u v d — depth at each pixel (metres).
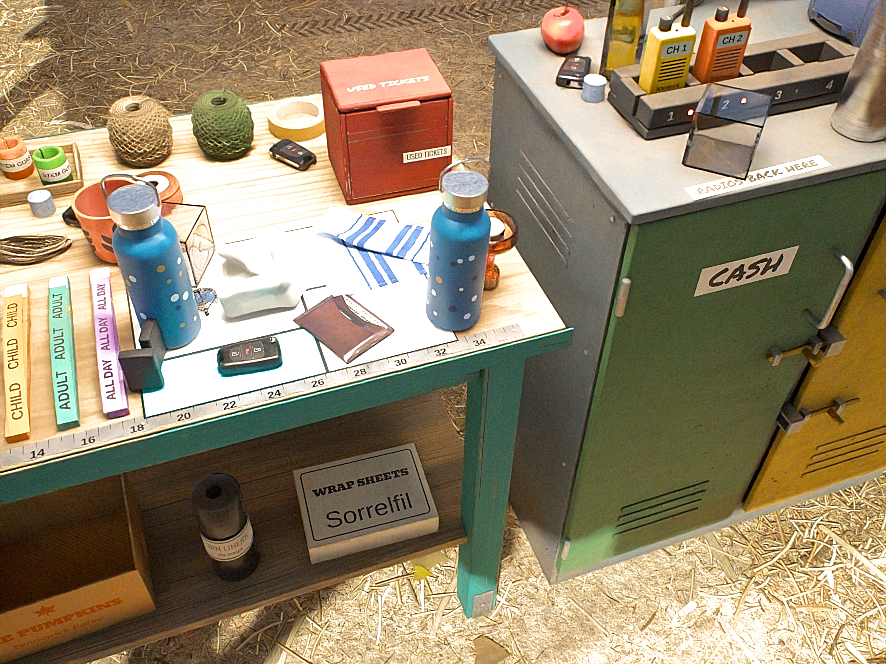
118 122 1.235
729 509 1.678
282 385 0.991
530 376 1.501
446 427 1.616
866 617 1.656
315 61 3.135
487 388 1.148
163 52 3.156
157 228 0.922
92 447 0.928
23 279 1.110
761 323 1.253
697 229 1.054
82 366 1.007
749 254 1.127
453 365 1.035
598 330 1.183
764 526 1.792
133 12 3.372
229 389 0.984
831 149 1.089
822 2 1.293
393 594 1.667
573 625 1.630
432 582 1.687
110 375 0.971
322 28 3.316
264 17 3.369
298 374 1.002
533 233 1.330
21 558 1.405
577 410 1.327
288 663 1.570
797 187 1.057
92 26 3.283
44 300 1.084
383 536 1.415
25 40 3.192
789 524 1.796
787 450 1.583
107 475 1.025
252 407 0.971
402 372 1.012
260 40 3.237
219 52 3.166
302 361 1.017
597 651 1.596
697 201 1.013
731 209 1.050
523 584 1.687
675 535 1.676
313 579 1.392
